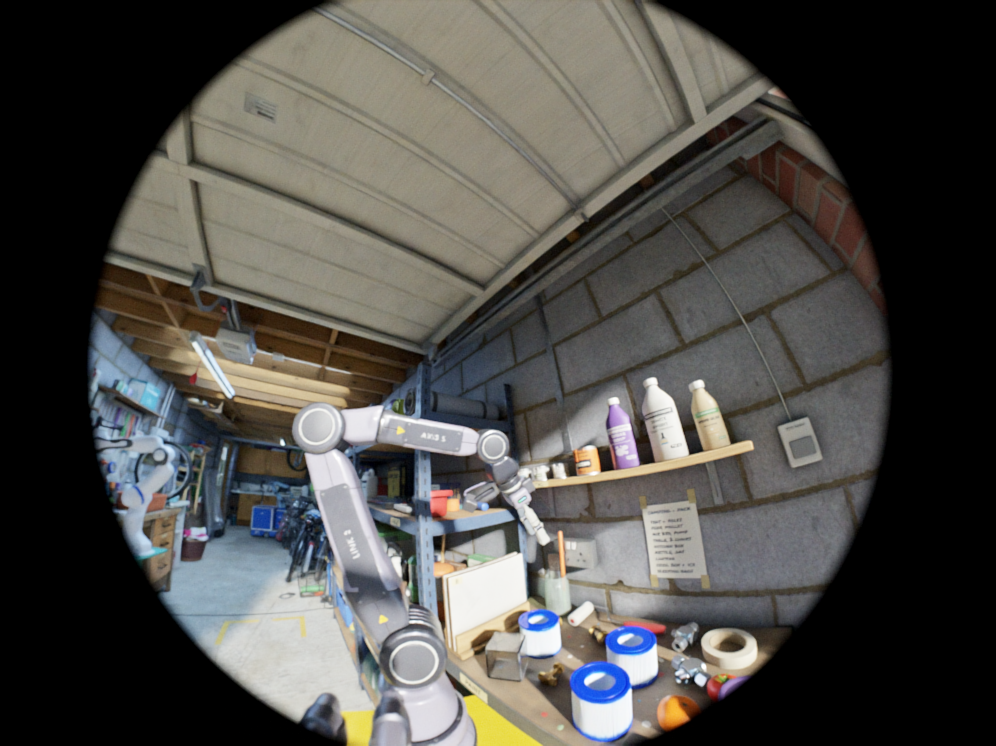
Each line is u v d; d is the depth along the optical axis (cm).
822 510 26.4
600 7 22.2
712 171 42.0
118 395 98.7
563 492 80.2
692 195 62.3
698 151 60.2
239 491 445.6
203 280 63.7
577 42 28.9
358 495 30.6
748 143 33.3
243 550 272.0
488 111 42.5
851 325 27.6
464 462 128.4
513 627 53.0
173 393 192.8
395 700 8.4
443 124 44.9
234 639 89.2
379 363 225.3
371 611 23.1
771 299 43.0
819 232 32.3
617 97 38.5
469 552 108.0
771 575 29.8
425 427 37.9
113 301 79.6
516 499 39.3
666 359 64.1
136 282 76.3
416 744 13.9
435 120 43.8
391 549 143.8
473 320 154.9
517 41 29.4
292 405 277.5
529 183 60.9
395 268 85.6
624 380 73.4
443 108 41.5
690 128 39.6
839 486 25.0
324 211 60.1
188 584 129.5
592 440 77.2
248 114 31.0
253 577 194.5
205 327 128.3
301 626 130.9
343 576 24.6
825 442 29.4
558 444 87.2
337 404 286.8
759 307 45.4
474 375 139.8
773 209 42.1
